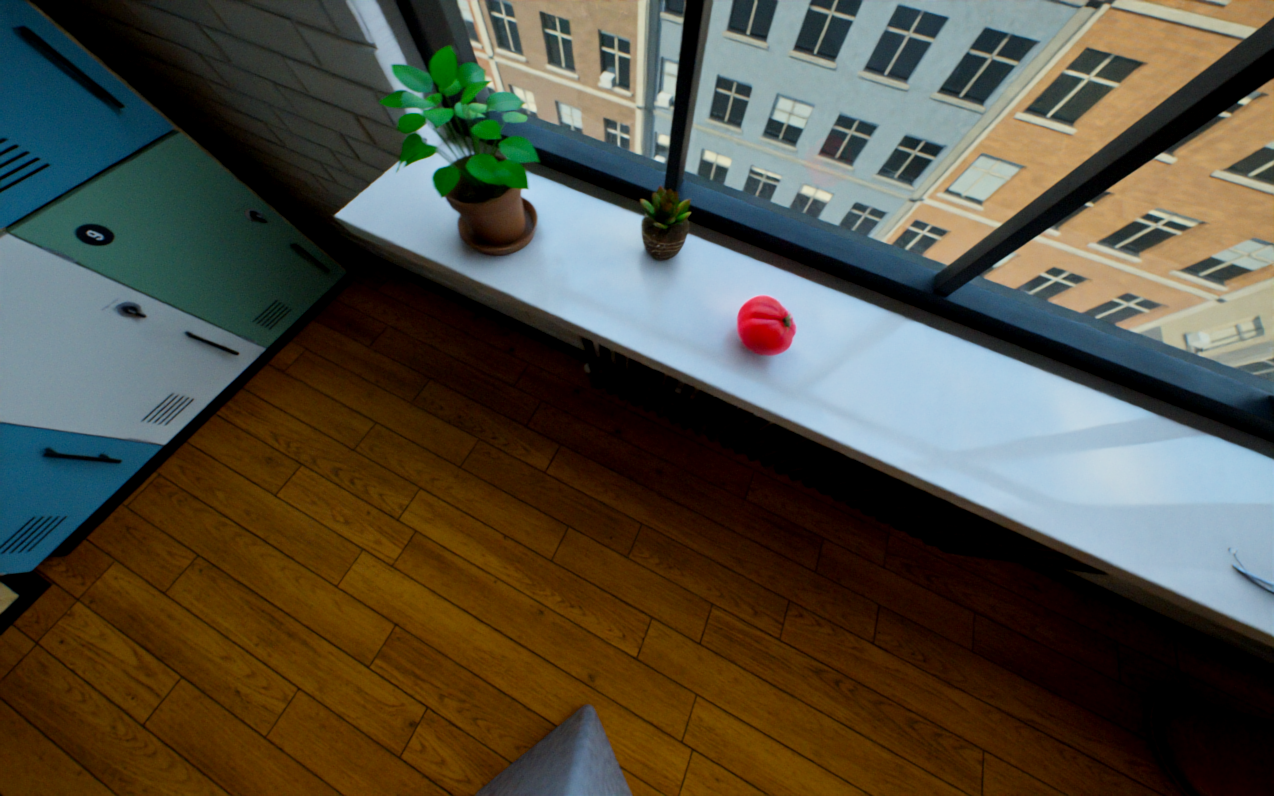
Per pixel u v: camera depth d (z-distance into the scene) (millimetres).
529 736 937
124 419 1003
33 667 949
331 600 1040
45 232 771
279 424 1242
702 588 1096
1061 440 513
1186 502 484
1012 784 942
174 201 920
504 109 457
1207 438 525
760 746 950
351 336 1396
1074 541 456
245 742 908
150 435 1068
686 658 1022
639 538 1145
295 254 1218
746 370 536
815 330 572
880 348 563
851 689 1009
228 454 1194
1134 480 493
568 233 633
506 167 459
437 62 418
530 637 1025
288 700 945
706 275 608
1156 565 449
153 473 1159
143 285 932
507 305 1260
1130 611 1095
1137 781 961
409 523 1133
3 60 659
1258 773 820
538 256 608
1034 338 555
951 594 1120
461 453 1230
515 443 1253
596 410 1317
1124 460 505
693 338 555
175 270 973
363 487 1170
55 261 797
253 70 733
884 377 542
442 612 1040
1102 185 378
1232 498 489
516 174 461
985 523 715
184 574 1050
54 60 703
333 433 1238
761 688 1001
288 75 695
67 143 752
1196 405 531
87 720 912
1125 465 502
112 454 1010
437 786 891
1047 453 504
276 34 611
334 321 1420
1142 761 973
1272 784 793
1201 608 443
